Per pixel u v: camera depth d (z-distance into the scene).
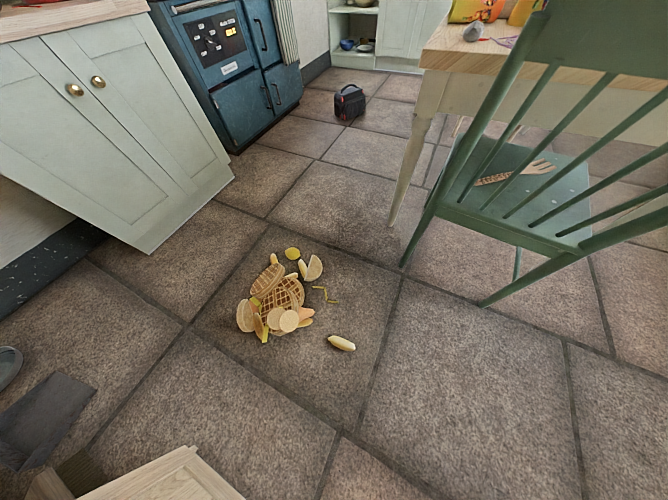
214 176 1.274
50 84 0.609
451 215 0.634
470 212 0.578
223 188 1.359
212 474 0.554
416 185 1.293
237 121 1.381
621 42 0.244
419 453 0.618
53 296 0.968
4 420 0.687
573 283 0.890
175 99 0.909
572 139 1.492
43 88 0.603
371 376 0.735
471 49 0.453
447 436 0.636
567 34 0.263
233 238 1.115
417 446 0.626
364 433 0.648
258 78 1.418
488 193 0.613
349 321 0.842
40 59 0.579
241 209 1.243
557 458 0.599
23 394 0.749
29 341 0.855
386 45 2.232
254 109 1.475
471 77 0.505
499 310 0.842
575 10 0.248
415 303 0.872
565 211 0.561
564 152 1.411
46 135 0.635
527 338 0.778
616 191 1.183
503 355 0.750
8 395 0.750
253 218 1.193
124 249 1.107
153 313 0.900
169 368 0.775
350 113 1.775
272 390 0.723
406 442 0.632
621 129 0.302
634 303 0.832
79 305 0.936
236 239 1.110
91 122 0.704
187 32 0.998
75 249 1.056
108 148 0.768
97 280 1.006
